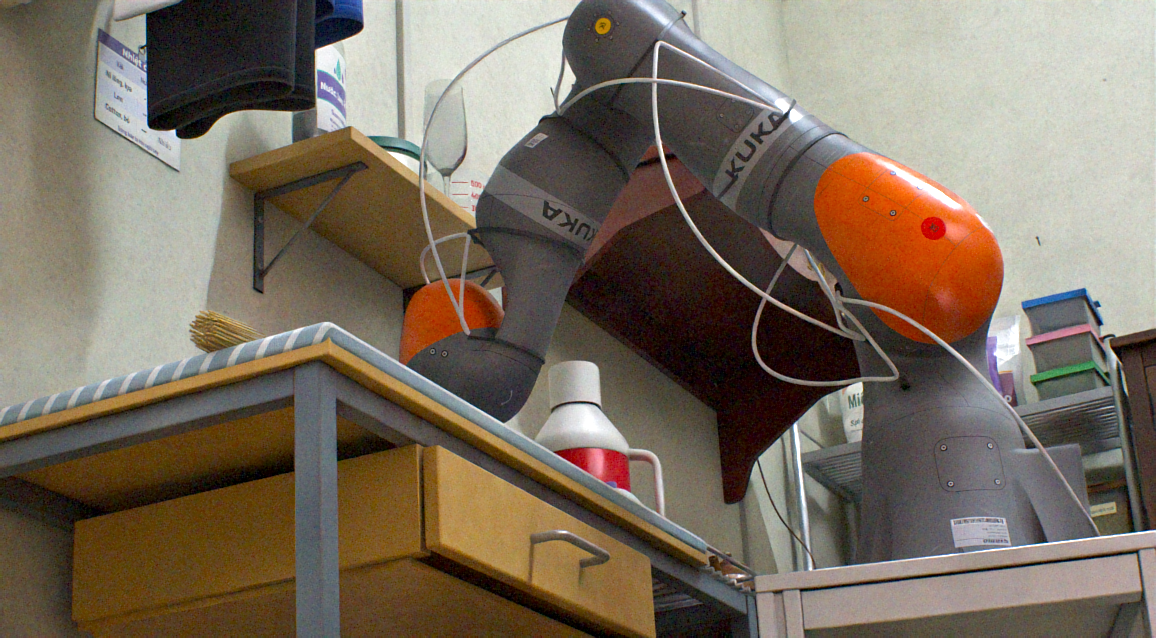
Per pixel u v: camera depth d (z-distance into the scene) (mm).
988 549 1891
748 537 3686
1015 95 4419
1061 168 4313
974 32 4517
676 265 3285
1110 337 3750
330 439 1607
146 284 2164
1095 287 4189
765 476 3889
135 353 2118
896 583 1780
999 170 4377
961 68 4502
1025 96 4407
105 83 2171
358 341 1656
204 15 1950
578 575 1939
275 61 1885
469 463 1783
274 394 1631
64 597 1920
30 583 1879
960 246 1998
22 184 2003
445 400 1773
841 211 2049
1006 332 4091
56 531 1932
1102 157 4278
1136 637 1912
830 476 4093
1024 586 1761
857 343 2133
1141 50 4318
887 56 4597
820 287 3255
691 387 3584
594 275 3284
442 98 2163
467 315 2208
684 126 2139
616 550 2035
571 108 2259
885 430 2007
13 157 1999
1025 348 4215
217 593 1794
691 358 3611
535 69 3295
